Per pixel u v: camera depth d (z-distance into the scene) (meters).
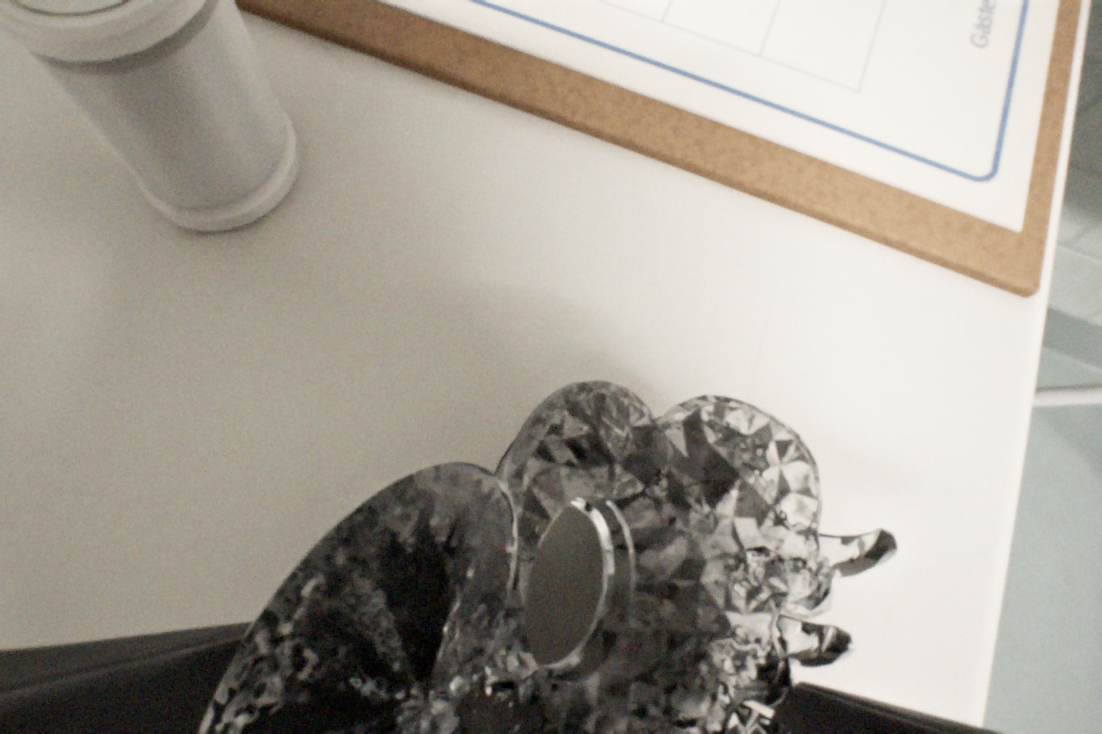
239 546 0.099
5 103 0.123
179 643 0.054
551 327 0.113
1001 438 0.110
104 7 0.076
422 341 0.111
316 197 0.119
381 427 0.106
